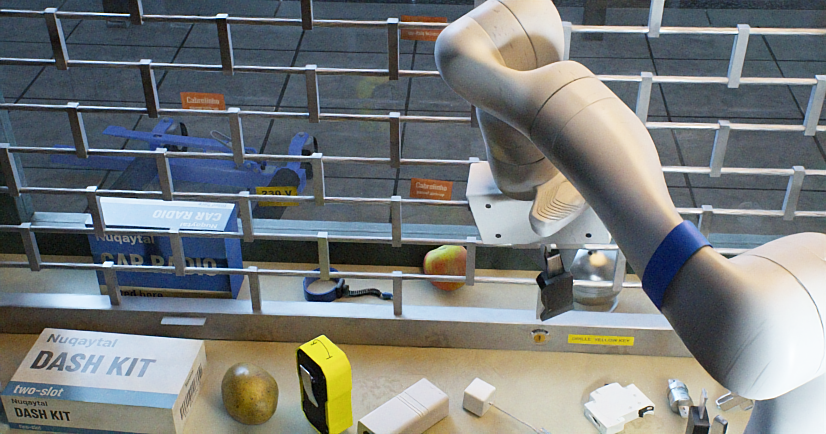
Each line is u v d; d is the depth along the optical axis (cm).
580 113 75.7
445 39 82.7
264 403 131.3
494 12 82.2
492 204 100.9
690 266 67.2
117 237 149.6
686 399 134.9
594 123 75.0
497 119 88.9
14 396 131.6
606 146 73.9
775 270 65.1
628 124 74.9
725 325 65.4
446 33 83.0
